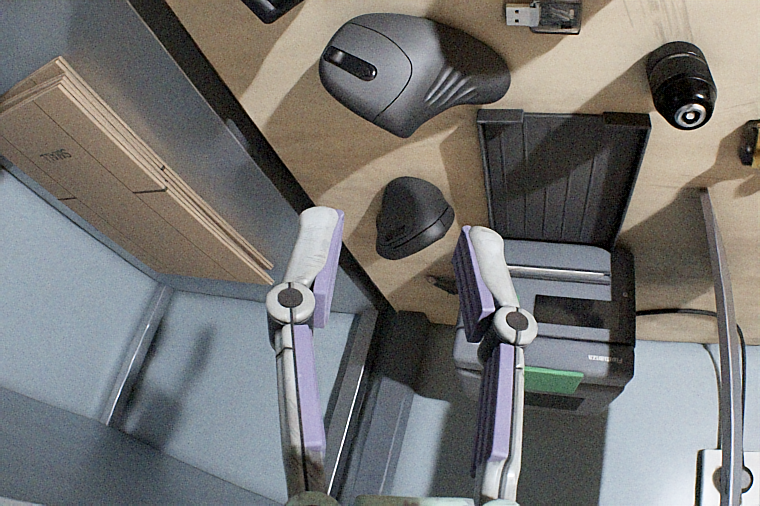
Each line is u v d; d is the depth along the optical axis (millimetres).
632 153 292
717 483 437
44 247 706
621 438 531
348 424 639
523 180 353
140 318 925
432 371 682
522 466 559
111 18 292
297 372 88
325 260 114
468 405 633
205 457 722
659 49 215
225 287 839
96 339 815
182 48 332
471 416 623
